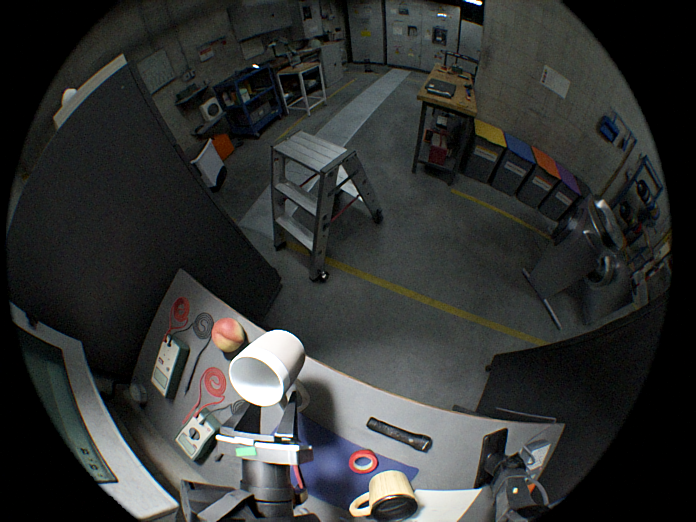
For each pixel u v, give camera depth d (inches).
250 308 45.41
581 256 27.50
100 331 12.46
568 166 45.33
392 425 13.29
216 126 87.41
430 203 66.36
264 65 71.58
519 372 26.05
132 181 14.27
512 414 20.70
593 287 32.15
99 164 9.49
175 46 39.25
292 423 7.10
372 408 14.75
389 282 55.66
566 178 43.38
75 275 9.06
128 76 7.45
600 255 21.95
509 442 9.88
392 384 43.47
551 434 7.94
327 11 95.77
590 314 34.16
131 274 17.10
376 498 7.54
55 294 6.03
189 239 25.14
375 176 74.00
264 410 15.14
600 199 22.35
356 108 101.75
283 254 62.74
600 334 9.94
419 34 104.31
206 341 18.57
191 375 16.44
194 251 26.64
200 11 33.71
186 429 12.31
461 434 12.03
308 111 97.90
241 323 19.34
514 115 48.44
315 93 119.86
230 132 97.85
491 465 8.13
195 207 24.41
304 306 54.89
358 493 10.11
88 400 4.17
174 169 19.09
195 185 23.07
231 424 6.58
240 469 11.57
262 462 5.27
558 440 7.16
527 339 41.65
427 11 79.55
